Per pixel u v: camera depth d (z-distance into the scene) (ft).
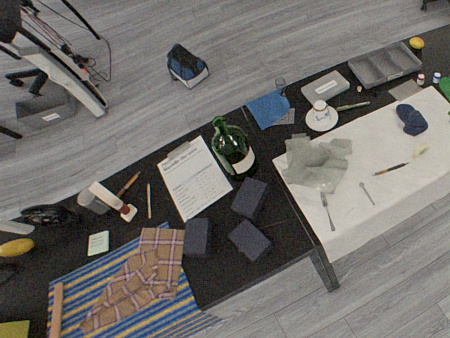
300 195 3.679
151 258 3.149
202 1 9.771
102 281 2.973
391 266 5.733
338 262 5.727
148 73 7.967
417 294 5.496
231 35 8.746
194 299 2.994
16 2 5.790
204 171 3.759
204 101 7.457
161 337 2.938
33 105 6.982
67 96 7.091
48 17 9.295
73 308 2.817
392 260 5.788
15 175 6.185
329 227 3.506
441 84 4.613
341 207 3.630
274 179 3.766
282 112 4.252
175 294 2.991
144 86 7.712
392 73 4.676
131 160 6.539
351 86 4.530
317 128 4.126
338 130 4.143
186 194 3.592
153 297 2.919
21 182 6.101
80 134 6.847
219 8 9.502
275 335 5.011
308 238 3.437
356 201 3.673
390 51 4.918
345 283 5.545
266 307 5.243
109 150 6.645
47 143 6.666
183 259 3.213
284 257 3.318
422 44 4.872
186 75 7.281
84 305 2.837
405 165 3.906
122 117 7.160
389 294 5.481
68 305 2.829
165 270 3.107
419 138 4.129
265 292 5.374
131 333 2.735
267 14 9.266
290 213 3.568
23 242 3.025
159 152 3.878
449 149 4.067
